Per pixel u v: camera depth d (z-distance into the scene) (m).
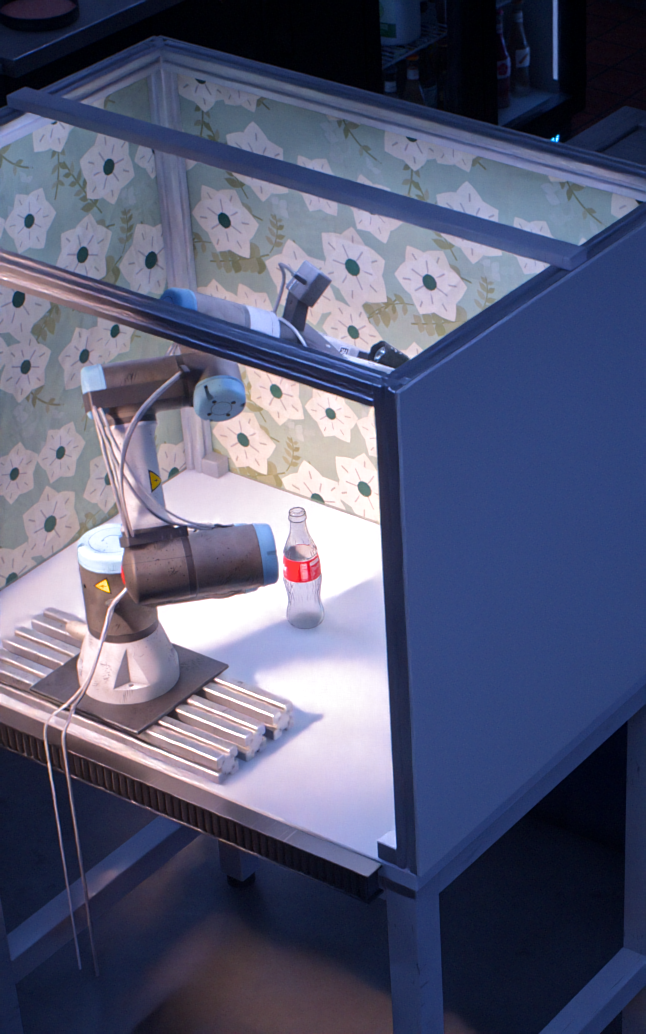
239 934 4.219
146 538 3.006
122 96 3.480
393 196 3.066
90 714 3.300
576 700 3.314
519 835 4.435
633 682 3.441
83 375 2.988
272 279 3.619
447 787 3.098
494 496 2.960
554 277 2.937
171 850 4.082
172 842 4.077
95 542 3.235
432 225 3.023
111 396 2.981
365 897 3.146
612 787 4.330
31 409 3.535
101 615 3.258
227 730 3.283
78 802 4.493
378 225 3.461
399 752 3.021
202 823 3.245
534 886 4.326
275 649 3.499
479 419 2.875
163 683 3.325
